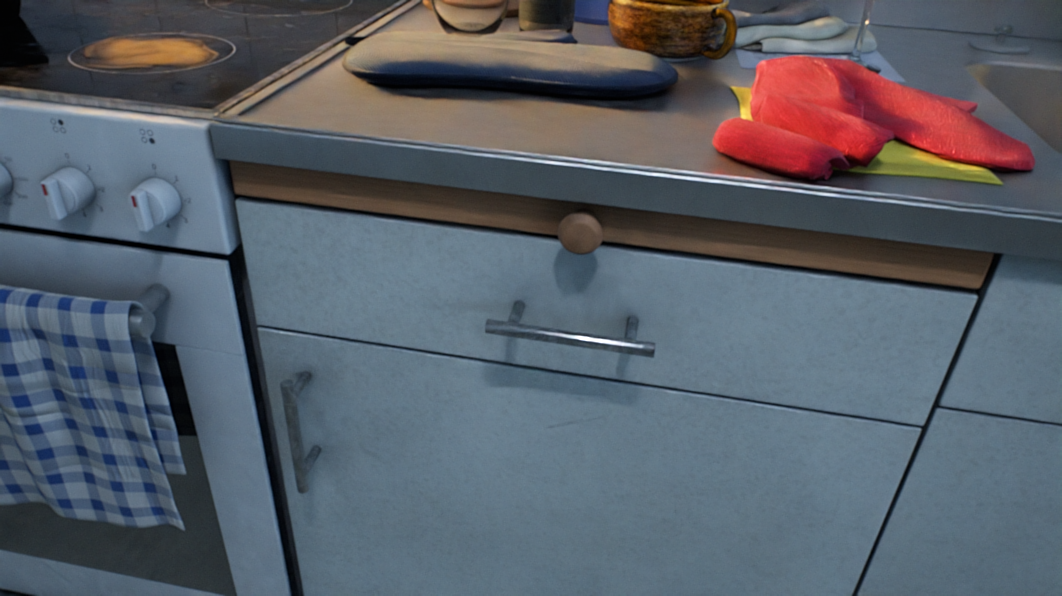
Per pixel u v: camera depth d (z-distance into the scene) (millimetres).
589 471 729
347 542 853
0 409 719
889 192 530
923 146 605
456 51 715
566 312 640
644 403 675
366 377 720
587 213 566
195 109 615
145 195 615
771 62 735
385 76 676
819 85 689
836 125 550
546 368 675
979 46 924
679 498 725
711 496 716
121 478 738
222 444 785
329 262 659
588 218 562
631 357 652
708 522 734
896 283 577
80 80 667
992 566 697
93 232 677
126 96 637
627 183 555
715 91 726
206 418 769
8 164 656
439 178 581
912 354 600
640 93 688
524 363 677
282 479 863
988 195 541
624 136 610
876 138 532
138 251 674
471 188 581
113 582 958
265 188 633
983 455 636
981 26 995
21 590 1010
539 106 664
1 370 676
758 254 581
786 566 745
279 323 706
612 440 704
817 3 893
